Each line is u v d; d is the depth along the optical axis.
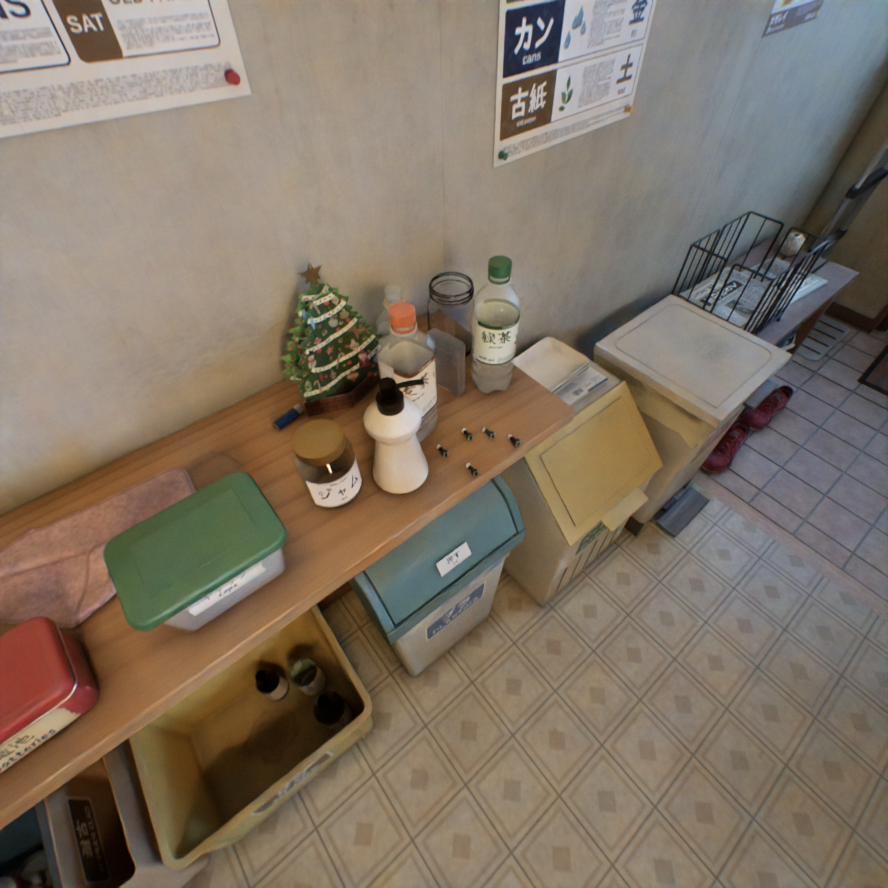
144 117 0.461
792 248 1.743
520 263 0.978
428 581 0.837
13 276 0.469
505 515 0.908
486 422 0.702
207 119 0.494
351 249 0.699
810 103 1.418
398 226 0.728
